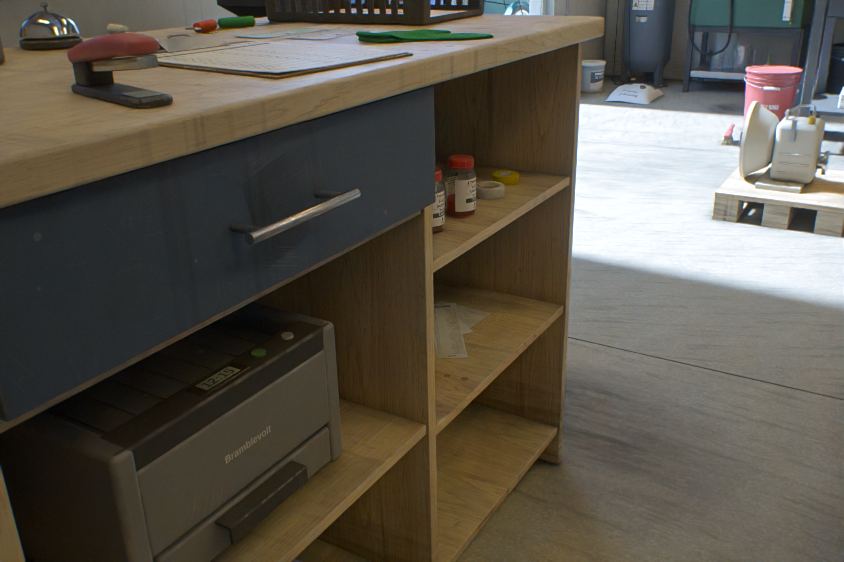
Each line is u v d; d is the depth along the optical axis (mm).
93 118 663
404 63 944
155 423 864
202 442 910
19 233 584
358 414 1285
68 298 629
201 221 735
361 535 1424
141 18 2960
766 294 2722
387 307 1214
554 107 1568
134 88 754
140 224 676
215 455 932
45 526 925
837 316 2552
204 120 690
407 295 1186
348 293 1246
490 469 1677
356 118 911
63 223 613
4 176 545
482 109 1650
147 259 689
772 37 6484
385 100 954
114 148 617
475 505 1571
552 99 1565
